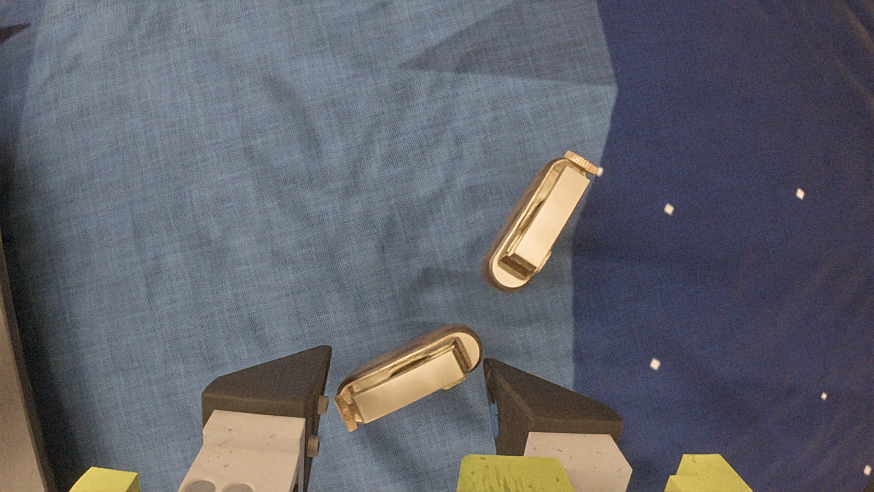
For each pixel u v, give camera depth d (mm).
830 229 212
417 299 204
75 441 194
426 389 151
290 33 212
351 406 157
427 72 212
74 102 207
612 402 202
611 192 210
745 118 215
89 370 197
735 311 207
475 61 214
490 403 165
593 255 207
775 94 217
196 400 197
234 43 211
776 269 210
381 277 204
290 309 202
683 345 205
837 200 213
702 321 206
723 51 218
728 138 214
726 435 202
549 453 115
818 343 207
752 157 214
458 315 204
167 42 210
